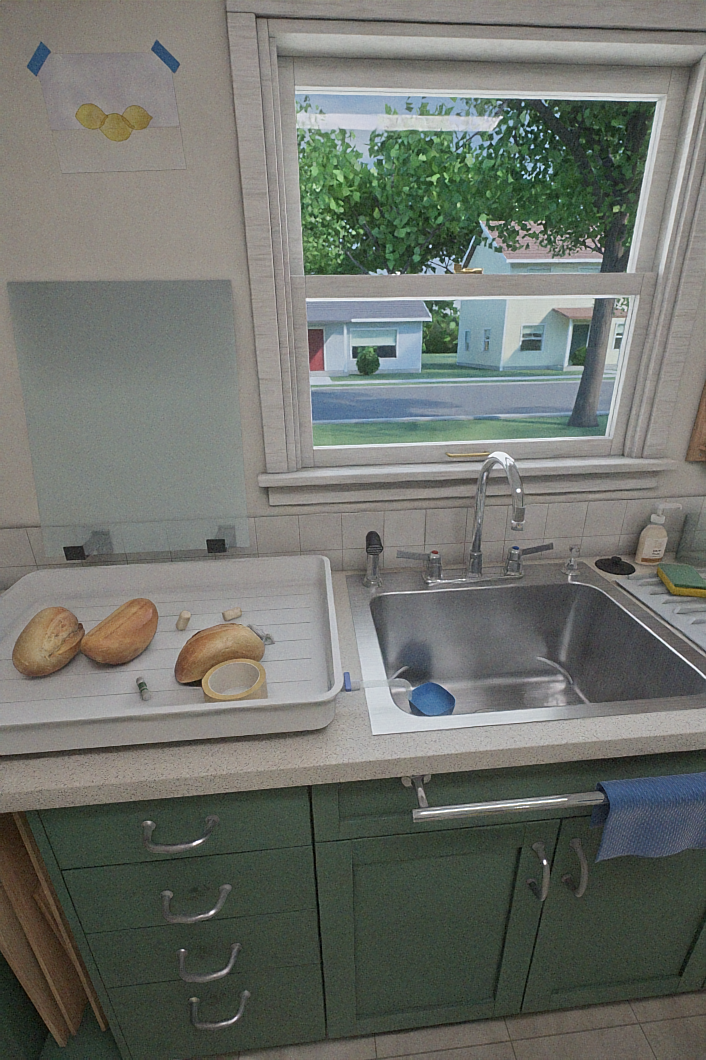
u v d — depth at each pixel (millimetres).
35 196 893
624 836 702
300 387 1097
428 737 710
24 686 795
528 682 1227
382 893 840
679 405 1161
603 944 966
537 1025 1083
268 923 830
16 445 1058
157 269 956
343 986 924
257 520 1166
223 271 967
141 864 746
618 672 1054
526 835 803
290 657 854
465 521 1217
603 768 770
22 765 676
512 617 1173
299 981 905
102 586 1081
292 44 871
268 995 913
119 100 852
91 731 656
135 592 1090
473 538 1139
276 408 1067
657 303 1080
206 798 705
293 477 1097
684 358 1107
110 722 651
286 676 807
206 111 869
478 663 1212
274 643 893
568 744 696
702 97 941
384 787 741
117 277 955
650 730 715
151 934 812
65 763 678
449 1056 1038
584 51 909
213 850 748
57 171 882
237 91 853
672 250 1041
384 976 938
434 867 826
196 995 892
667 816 685
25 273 938
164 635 929
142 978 857
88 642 786
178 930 815
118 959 830
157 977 860
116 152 879
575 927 934
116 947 817
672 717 738
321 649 877
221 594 1079
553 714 746
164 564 1079
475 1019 1094
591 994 1022
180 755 687
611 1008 1108
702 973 1030
